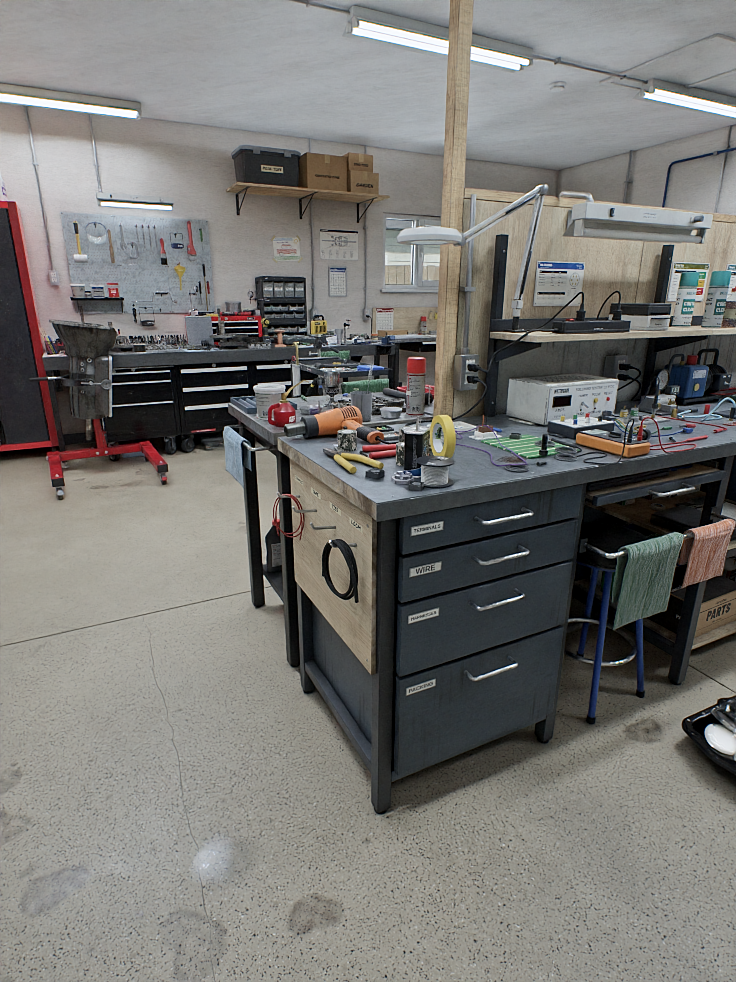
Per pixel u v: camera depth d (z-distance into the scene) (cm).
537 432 176.3
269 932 122.0
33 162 454.9
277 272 567.1
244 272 553.1
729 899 128.7
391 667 135.6
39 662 212.3
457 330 188.4
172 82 402.3
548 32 326.3
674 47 345.7
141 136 483.9
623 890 130.7
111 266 500.2
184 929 122.5
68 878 133.3
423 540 125.4
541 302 200.0
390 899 128.7
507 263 189.5
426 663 137.0
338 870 135.2
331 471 136.5
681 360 219.9
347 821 147.9
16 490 402.0
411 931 122.2
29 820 148.1
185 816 149.2
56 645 222.7
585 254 203.0
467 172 626.8
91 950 118.6
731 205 511.0
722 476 170.0
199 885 131.7
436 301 656.4
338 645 167.7
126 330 522.0
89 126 466.1
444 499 123.0
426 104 447.6
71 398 400.7
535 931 122.2
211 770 163.8
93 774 162.4
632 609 155.5
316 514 153.8
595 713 186.4
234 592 262.9
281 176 504.1
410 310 642.5
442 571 130.6
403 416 200.1
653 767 164.9
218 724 181.5
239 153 488.7
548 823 147.3
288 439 167.4
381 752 142.6
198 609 248.5
